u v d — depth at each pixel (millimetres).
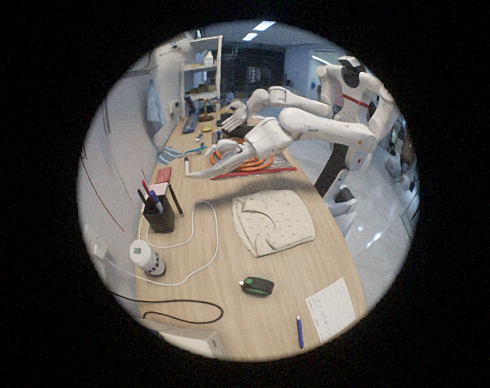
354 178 1874
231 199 522
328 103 615
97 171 203
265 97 556
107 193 259
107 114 173
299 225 423
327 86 537
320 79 544
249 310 266
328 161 741
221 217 468
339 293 269
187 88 1470
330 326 184
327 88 546
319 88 5410
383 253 941
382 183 1867
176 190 543
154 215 347
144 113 488
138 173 494
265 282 273
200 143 808
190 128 899
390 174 2178
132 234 379
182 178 592
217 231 428
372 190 1704
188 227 434
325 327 187
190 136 886
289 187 573
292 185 581
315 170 1927
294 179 607
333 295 269
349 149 561
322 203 519
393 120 223
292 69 4295
